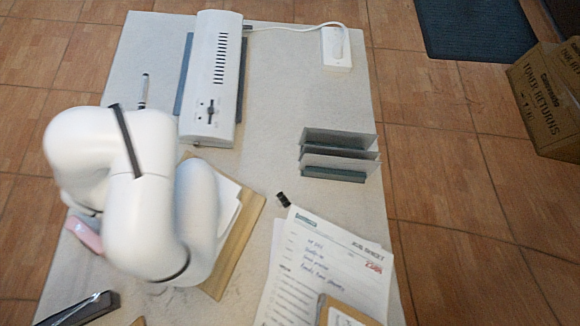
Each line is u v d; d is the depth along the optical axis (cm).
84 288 83.0
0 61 218.2
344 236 86.3
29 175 183.1
